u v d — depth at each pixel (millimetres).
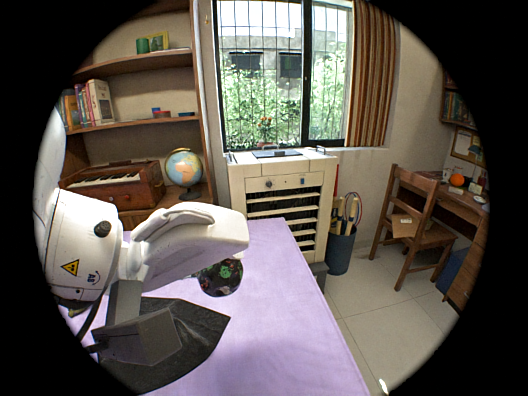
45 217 71
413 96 1355
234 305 490
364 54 1192
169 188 1296
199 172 1064
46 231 104
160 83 1090
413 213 1217
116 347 131
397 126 1439
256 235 771
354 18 1123
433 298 1283
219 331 422
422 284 1417
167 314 130
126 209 994
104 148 1180
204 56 1076
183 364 353
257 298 508
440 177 1485
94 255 128
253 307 483
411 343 1014
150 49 932
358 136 1443
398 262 1670
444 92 1331
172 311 452
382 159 1539
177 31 987
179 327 407
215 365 358
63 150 83
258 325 439
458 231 1549
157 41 909
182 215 136
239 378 336
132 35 945
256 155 1061
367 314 1241
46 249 107
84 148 1142
